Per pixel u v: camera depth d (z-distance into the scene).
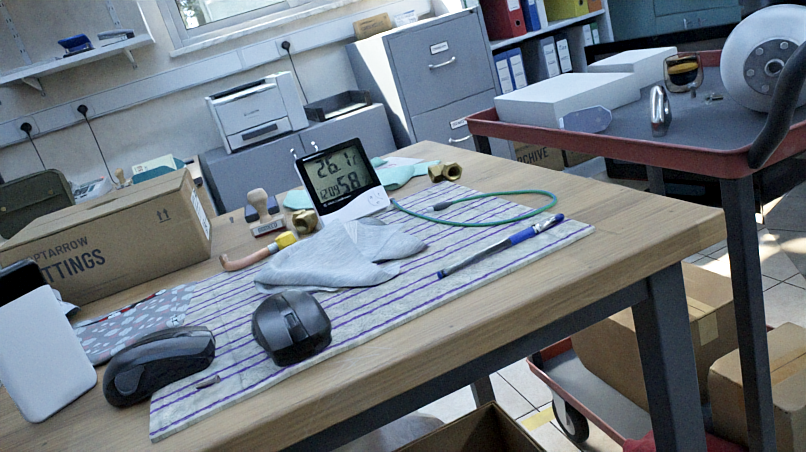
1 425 0.561
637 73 1.170
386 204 0.820
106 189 2.471
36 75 2.421
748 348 0.736
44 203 2.117
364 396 0.464
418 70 2.471
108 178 2.738
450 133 2.580
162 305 0.717
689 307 1.164
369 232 0.721
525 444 0.940
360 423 0.509
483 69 2.564
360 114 2.555
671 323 0.595
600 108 0.953
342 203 0.807
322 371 0.485
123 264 0.847
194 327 0.567
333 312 0.570
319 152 0.818
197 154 2.843
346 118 2.539
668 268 0.577
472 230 0.667
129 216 0.834
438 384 0.526
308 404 0.450
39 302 0.542
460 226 0.690
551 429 1.527
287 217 0.972
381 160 1.107
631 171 2.829
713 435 1.063
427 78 2.491
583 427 1.396
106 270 0.843
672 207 0.582
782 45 0.722
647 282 0.579
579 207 0.651
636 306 0.612
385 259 0.659
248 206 1.073
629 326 1.165
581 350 1.389
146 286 0.843
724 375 1.018
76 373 0.565
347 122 2.544
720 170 0.665
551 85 1.214
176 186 0.855
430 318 0.515
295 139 2.488
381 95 2.681
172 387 0.522
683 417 0.631
